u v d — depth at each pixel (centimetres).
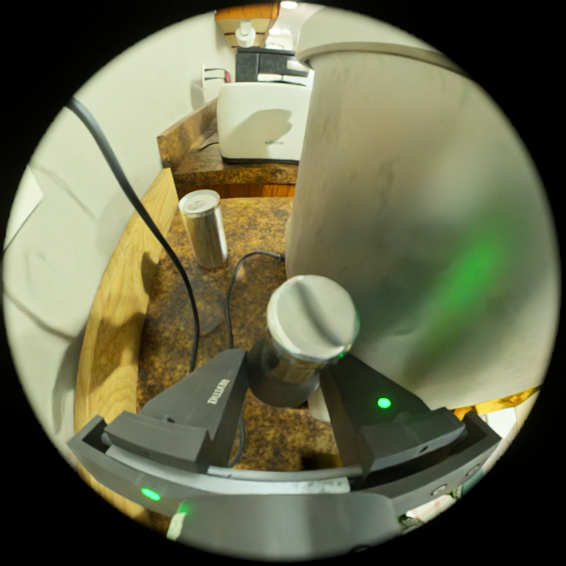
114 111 14.6
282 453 17.1
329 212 8.5
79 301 14.3
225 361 10.3
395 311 7.0
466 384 5.8
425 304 5.7
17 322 5.9
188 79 37.0
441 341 5.8
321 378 11.3
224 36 64.5
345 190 7.0
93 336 13.4
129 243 20.9
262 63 37.4
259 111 30.9
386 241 6.1
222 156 40.0
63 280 12.0
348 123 5.4
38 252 8.6
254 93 27.6
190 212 20.9
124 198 22.8
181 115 39.9
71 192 11.9
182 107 39.1
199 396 7.1
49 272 10.1
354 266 8.1
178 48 23.2
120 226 22.6
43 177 7.5
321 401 15.3
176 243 32.7
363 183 6.0
